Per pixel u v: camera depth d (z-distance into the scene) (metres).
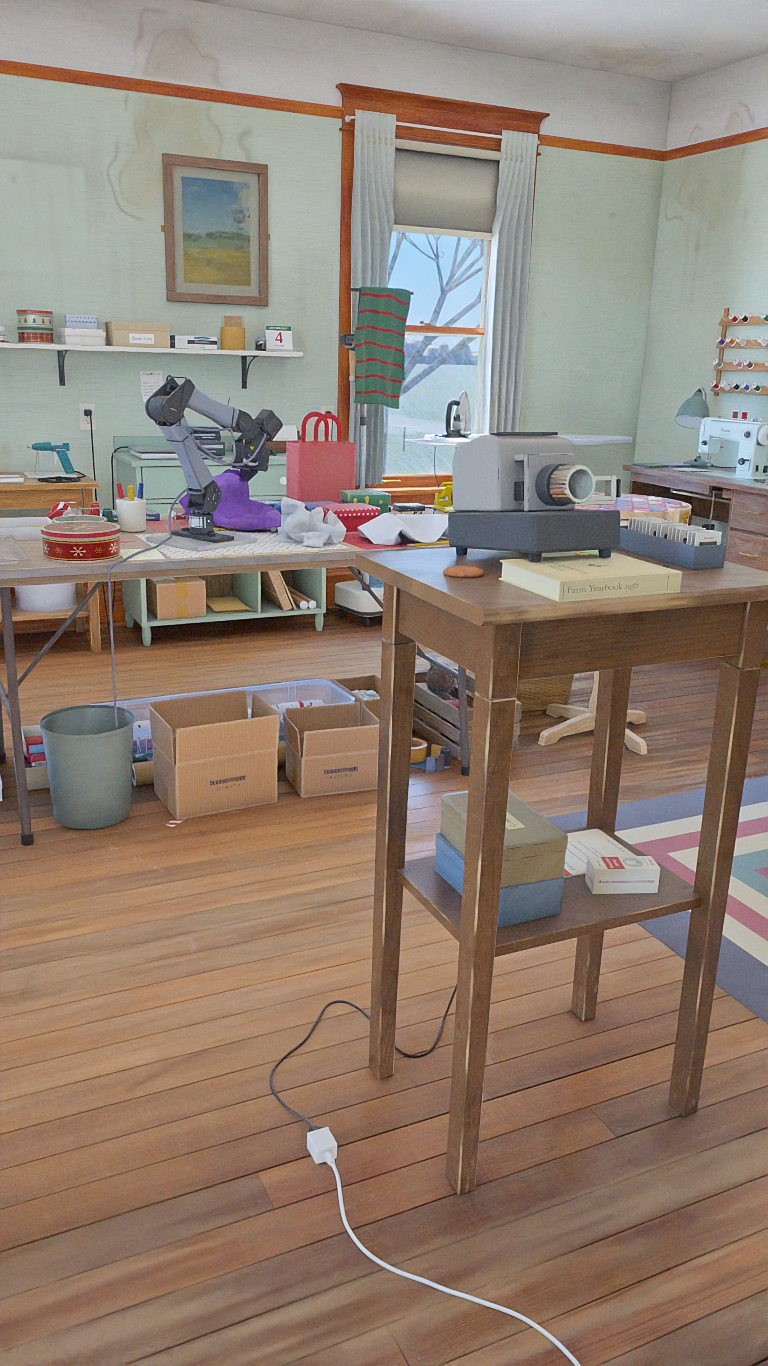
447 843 1.722
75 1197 1.610
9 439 4.503
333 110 4.673
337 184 4.789
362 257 4.890
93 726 2.972
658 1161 1.719
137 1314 1.419
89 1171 1.661
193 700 3.084
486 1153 1.724
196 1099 1.827
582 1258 1.529
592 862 1.718
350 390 4.871
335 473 3.425
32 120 4.204
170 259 4.549
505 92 5.003
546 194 5.242
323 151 4.721
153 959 2.240
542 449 1.549
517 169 5.069
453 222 5.045
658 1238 1.568
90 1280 1.468
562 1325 1.422
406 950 2.304
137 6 4.248
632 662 1.487
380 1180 1.661
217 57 4.427
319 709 3.216
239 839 2.802
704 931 1.712
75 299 4.457
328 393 5.051
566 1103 1.846
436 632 1.525
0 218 4.253
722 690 1.610
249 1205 1.605
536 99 5.079
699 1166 1.711
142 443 4.697
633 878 1.706
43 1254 1.508
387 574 1.555
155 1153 1.702
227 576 5.053
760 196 4.918
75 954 2.250
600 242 5.447
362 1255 1.522
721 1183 1.677
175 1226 1.562
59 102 4.227
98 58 4.241
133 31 4.267
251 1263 1.503
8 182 4.230
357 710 3.261
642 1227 1.587
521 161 5.072
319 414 3.449
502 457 1.522
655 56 4.918
